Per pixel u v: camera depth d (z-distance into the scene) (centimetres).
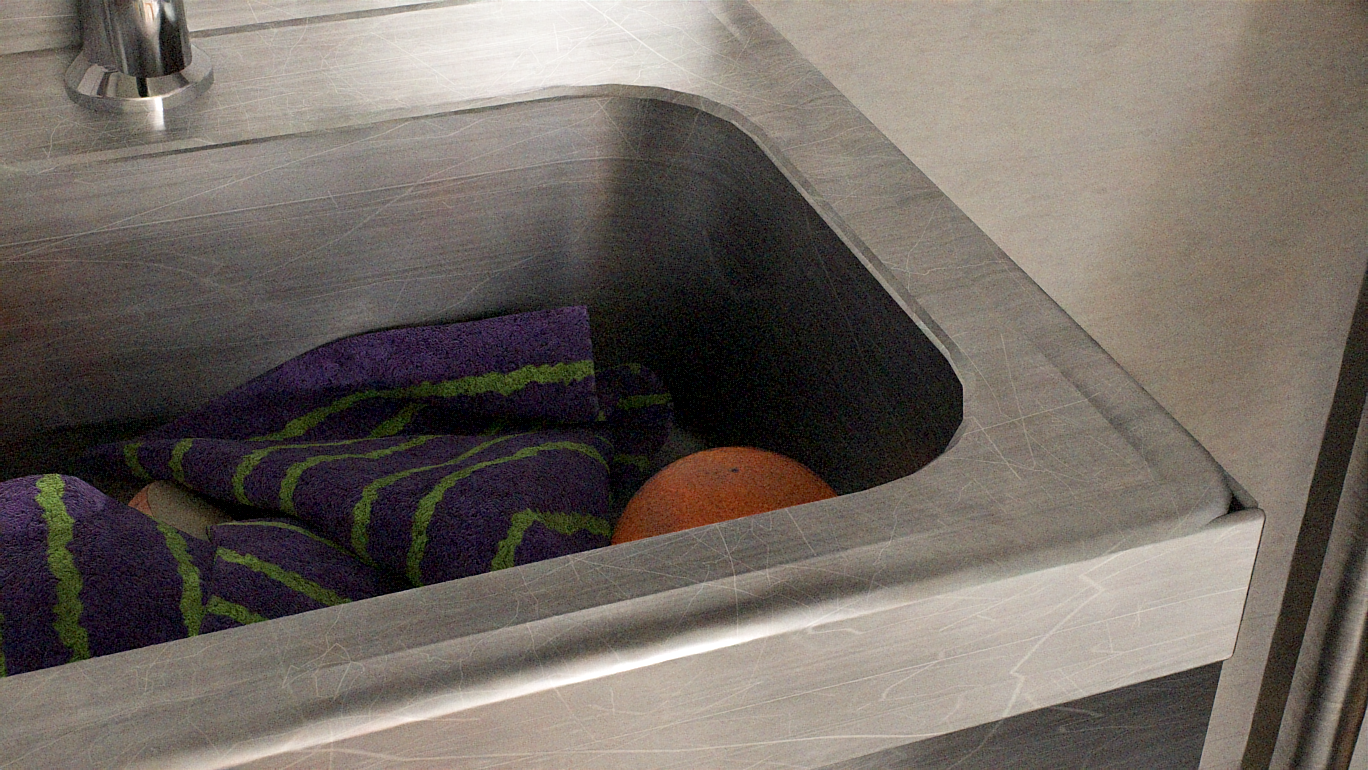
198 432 61.5
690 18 66.6
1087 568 41.7
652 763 40.0
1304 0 83.3
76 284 58.5
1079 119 82.4
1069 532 41.7
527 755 38.6
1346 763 102.7
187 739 35.8
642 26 65.9
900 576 40.3
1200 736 46.9
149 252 58.8
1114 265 87.8
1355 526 94.0
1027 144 82.1
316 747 36.4
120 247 58.4
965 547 41.2
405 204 61.2
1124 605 42.8
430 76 62.1
